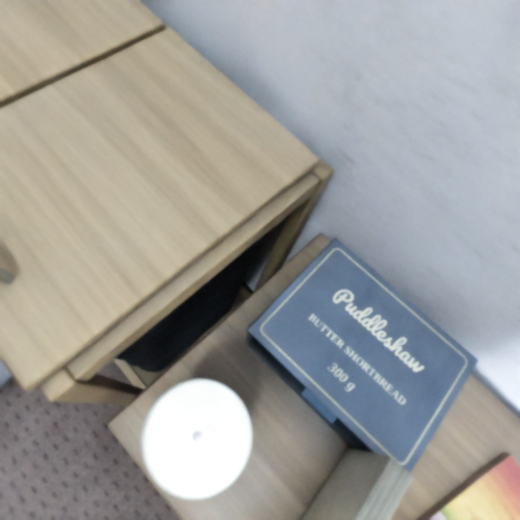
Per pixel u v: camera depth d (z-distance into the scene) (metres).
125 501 0.714
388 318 0.384
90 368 0.274
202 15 0.415
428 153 0.311
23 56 0.367
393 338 0.376
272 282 0.455
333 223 0.480
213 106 0.371
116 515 0.703
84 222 0.303
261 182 0.341
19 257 0.285
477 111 0.260
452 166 0.302
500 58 0.230
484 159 0.278
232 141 0.356
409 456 0.332
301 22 0.323
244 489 0.363
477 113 0.261
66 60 0.372
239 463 0.237
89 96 0.357
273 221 0.352
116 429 0.370
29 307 0.271
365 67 0.304
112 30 0.397
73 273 0.285
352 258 0.407
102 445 0.747
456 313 0.410
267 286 0.453
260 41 0.374
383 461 0.299
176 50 0.397
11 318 0.266
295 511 0.361
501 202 0.289
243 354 0.416
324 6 0.297
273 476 0.371
